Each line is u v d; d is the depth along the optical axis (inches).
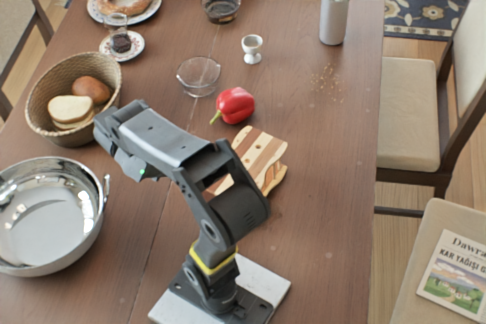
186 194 30.70
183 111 56.58
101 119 40.19
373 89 57.47
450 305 55.46
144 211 49.90
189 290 44.33
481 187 86.44
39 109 55.15
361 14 64.24
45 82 56.00
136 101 37.03
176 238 48.22
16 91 101.55
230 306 43.09
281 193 50.52
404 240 81.61
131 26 64.34
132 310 44.64
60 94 57.69
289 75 59.01
